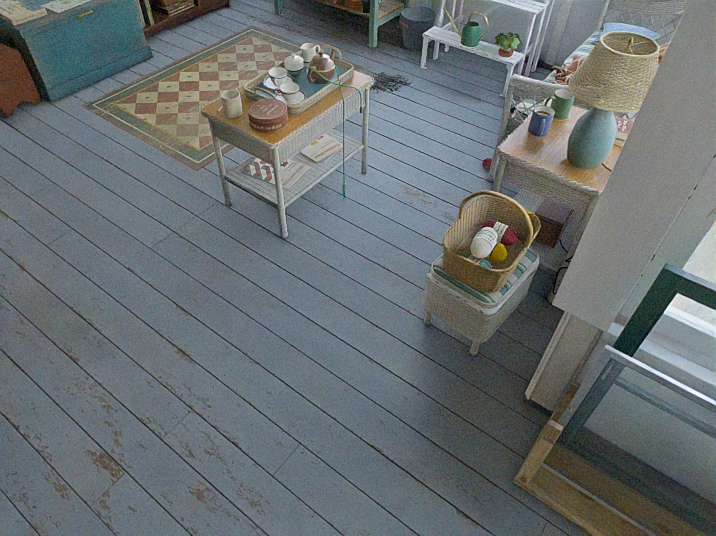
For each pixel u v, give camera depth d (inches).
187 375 82.65
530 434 76.68
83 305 91.70
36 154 120.78
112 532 67.46
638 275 52.98
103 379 82.01
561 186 78.66
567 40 142.39
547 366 72.06
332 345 86.68
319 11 175.10
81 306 91.55
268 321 89.80
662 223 48.27
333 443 75.50
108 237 102.98
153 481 71.64
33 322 89.14
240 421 77.59
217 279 96.02
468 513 69.27
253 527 67.85
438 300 81.92
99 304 91.88
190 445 75.07
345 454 74.44
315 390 81.13
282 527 67.91
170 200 110.79
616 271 54.28
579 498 69.28
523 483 70.57
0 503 69.54
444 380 82.50
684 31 38.68
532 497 70.73
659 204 47.40
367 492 70.95
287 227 105.39
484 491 71.20
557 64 147.75
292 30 165.30
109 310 91.03
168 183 114.26
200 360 84.50
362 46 158.45
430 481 72.02
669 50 39.96
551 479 70.90
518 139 82.44
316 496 70.52
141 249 100.89
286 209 108.98
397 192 113.02
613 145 81.61
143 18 155.10
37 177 115.20
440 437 76.24
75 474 72.17
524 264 79.95
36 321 89.30
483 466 73.47
